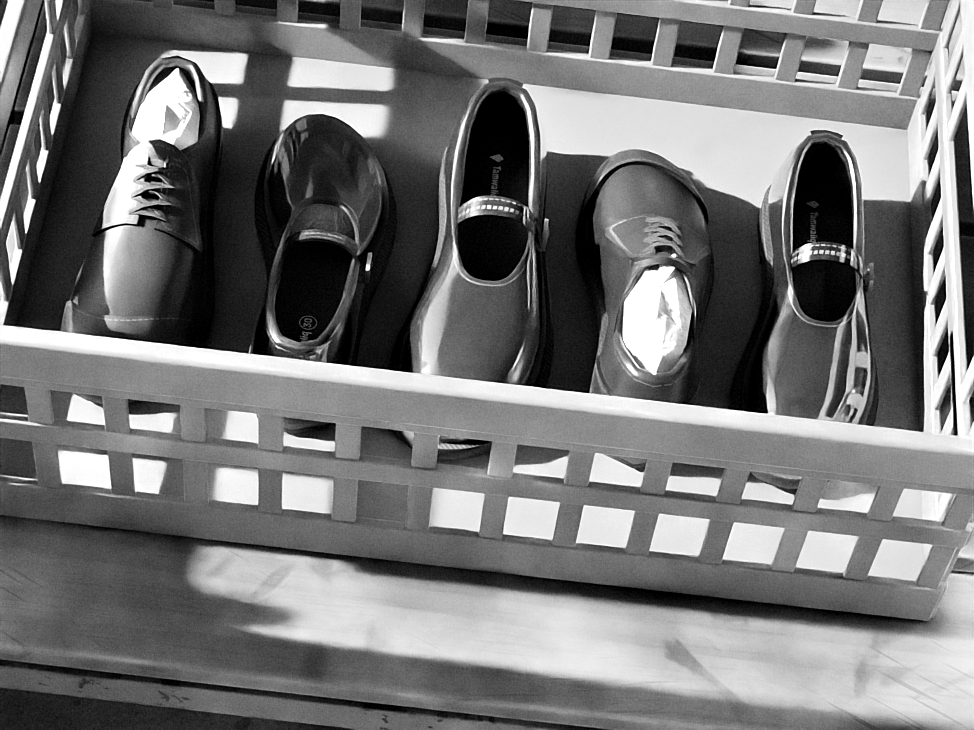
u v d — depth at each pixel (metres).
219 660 1.103
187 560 1.134
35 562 1.126
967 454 1.017
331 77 1.324
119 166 1.271
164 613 1.115
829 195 1.273
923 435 1.018
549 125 1.316
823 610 1.148
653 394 1.134
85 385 1.029
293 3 1.297
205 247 1.202
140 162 1.183
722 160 1.311
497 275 1.225
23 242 1.199
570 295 1.243
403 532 1.116
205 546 1.140
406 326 1.208
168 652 1.103
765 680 1.121
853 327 1.194
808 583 1.124
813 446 1.021
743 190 1.299
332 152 1.236
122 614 1.113
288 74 1.323
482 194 1.251
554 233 1.268
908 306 1.259
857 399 1.176
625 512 1.163
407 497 1.157
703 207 1.247
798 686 1.121
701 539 1.157
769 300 1.226
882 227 1.291
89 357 1.012
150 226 1.173
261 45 1.326
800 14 1.271
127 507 1.119
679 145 1.315
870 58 1.381
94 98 1.299
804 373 1.174
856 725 1.110
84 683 1.116
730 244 1.274
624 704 1.107
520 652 1.119
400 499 1.156
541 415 1.019
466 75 1.332
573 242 1.266
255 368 1.010
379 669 1.107
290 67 1.326
